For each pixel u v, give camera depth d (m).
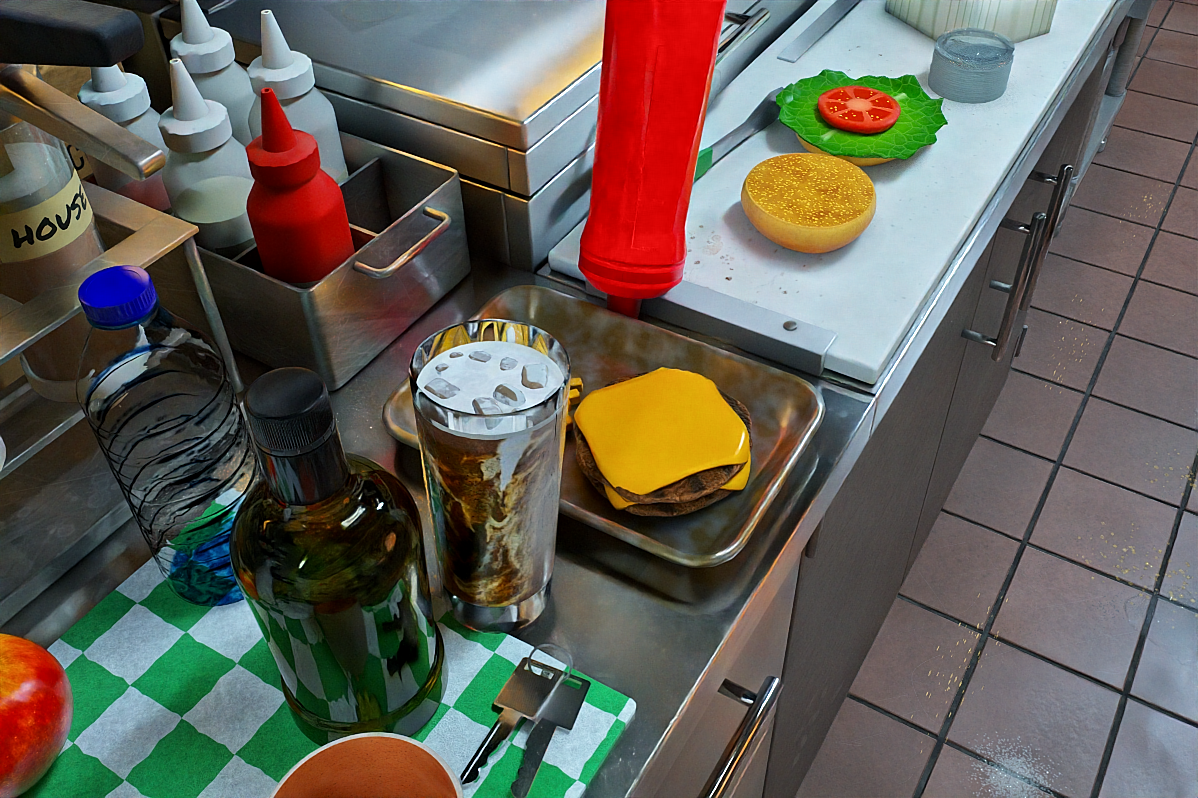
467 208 0.801
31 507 0.646
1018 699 1.556
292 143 0.640
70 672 0.561
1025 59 0.991
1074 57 0.993
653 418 0.648
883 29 1.042
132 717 0.542
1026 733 1.518
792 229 0.758
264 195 0.650
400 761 0.456
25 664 0.490
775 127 0.915
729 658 0.589
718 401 0.657
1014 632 1.637
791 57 0.999
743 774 0.925
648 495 0.611
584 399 0.663
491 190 0.777
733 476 0.633
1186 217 2.398
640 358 0.724
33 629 0.586
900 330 0.724
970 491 1.840
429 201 0.728
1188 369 2.045
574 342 0.743
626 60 0.656
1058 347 2.098
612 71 0.667
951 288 0.801
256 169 0.637
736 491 0.644
